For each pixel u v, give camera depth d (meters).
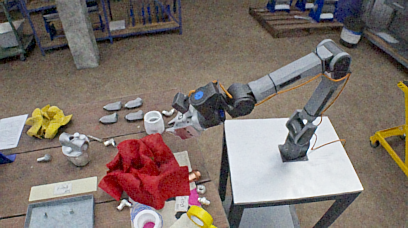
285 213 1.241
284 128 0.976
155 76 2.578
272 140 0.929
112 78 2.550
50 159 0.756
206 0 4.391
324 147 0.901
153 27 3.169
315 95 0.709
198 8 4.071
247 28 3.493
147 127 0.842
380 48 3.218
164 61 2.798
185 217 0.642
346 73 0.612
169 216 0.642
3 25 2.820
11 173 0.714
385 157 1.796
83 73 2.622
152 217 0.614
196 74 2.610
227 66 2.733
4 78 2.564
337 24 3.429
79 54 2.554
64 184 0.698
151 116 0.875
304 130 0.741
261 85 0.620
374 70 2.765
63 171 0.735
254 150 0.894
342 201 0.828
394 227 1.368
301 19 3.534
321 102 0.695
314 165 0.841
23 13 3.966
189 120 0.664
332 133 0.955
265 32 3.410
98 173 0.738
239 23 3.620
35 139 0.829
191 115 0.664
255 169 0.832
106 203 0.664
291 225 1.189
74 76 2.580
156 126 0.838
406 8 2.477
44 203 0.630
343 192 0.756
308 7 3.689
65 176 0.722
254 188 0.777
